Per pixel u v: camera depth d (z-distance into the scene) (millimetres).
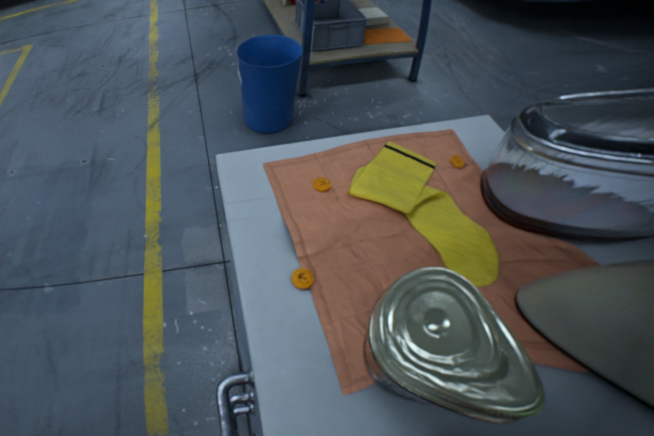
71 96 2362
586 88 1873
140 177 1766
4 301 1358
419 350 235
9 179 1860
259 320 350
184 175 1742
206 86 2271
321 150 505
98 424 1006
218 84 2272
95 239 1534
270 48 1838
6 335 1249
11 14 3760
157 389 1090
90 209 1655
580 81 1922
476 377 218
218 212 1562
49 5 3729
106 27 3089
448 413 266
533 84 1960
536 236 358
